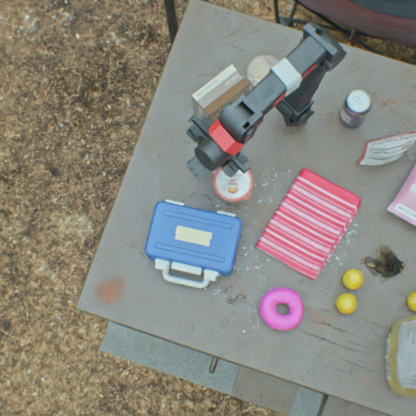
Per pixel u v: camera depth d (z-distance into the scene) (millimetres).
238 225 2048
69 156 3197
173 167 2172
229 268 2027
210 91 2076
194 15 2259
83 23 3308
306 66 1763
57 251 3121
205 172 1874
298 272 2107
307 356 2069
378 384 2054
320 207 2134
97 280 2114
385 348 2071
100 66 3271
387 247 2082
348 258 2119
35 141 3211
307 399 2997
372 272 2111
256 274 2113
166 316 2093
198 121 1922
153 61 3273
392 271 2078
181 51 2238
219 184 2053
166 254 2035
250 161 2174
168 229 2047
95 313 2097
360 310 2091
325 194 2140
